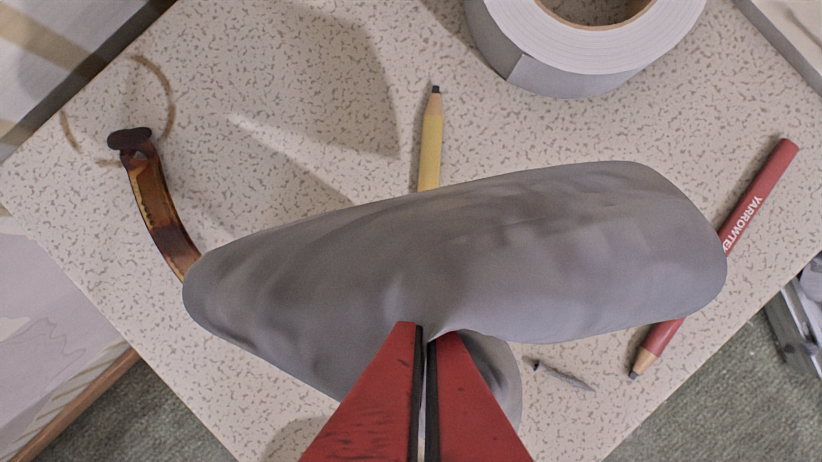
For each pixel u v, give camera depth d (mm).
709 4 316
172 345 311
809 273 1031
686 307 169
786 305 1054
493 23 271
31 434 1013
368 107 314
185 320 311
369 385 80
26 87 313
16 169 312
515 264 113
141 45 314
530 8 267
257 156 313
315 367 126
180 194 313
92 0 298
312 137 314
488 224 126
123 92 313
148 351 311
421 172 307
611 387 312
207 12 315
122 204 312
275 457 310
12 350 615
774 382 1152
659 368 313
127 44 349
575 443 312
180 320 311
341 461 64
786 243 314
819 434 1151
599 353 313
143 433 1142
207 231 312
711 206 314
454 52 315
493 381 137
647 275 145
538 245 123
